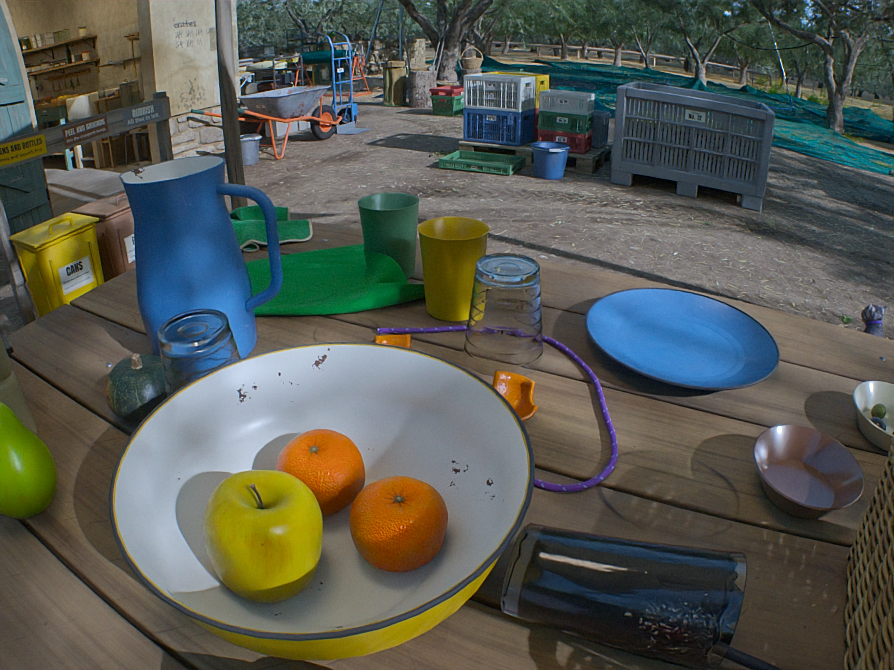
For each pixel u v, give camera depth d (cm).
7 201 315.8
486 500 36.5
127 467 31.3
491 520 34.8
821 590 30.9
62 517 36.7
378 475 42.2
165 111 240.1
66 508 37.6
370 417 44.1
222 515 29.5
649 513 39.1
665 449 45.2
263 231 86.5
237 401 41.3
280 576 29.9
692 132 377.7
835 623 28.5
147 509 31.9
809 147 726.2
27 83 315.5
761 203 374.8
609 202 376.2
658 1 1519.0
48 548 36.0
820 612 29.4
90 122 204.0
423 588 32.9
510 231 319.1
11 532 34.6
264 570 29.4
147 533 30.4
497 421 37.3
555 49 4116.8
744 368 54.4
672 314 65.2
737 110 351.9
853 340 60.8
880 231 365.1
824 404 49.5
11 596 29.8
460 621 31.8
